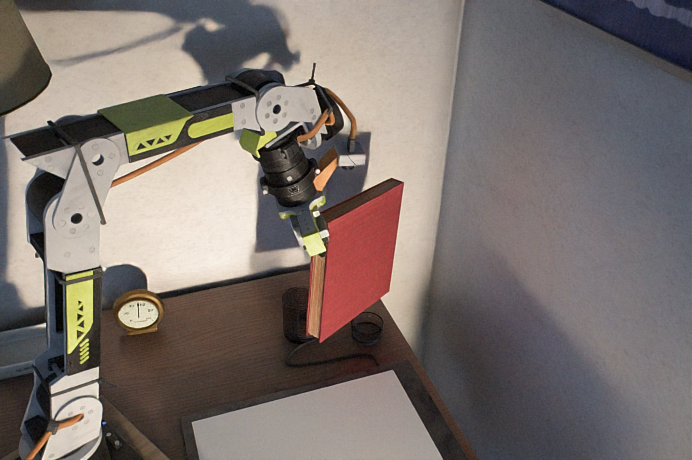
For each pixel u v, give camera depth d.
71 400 0.751
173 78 0.986
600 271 0.875
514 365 1.137
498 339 1.175
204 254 1.176
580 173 0.879
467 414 1.356
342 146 0.852
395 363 1.037
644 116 0.753
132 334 1.091
